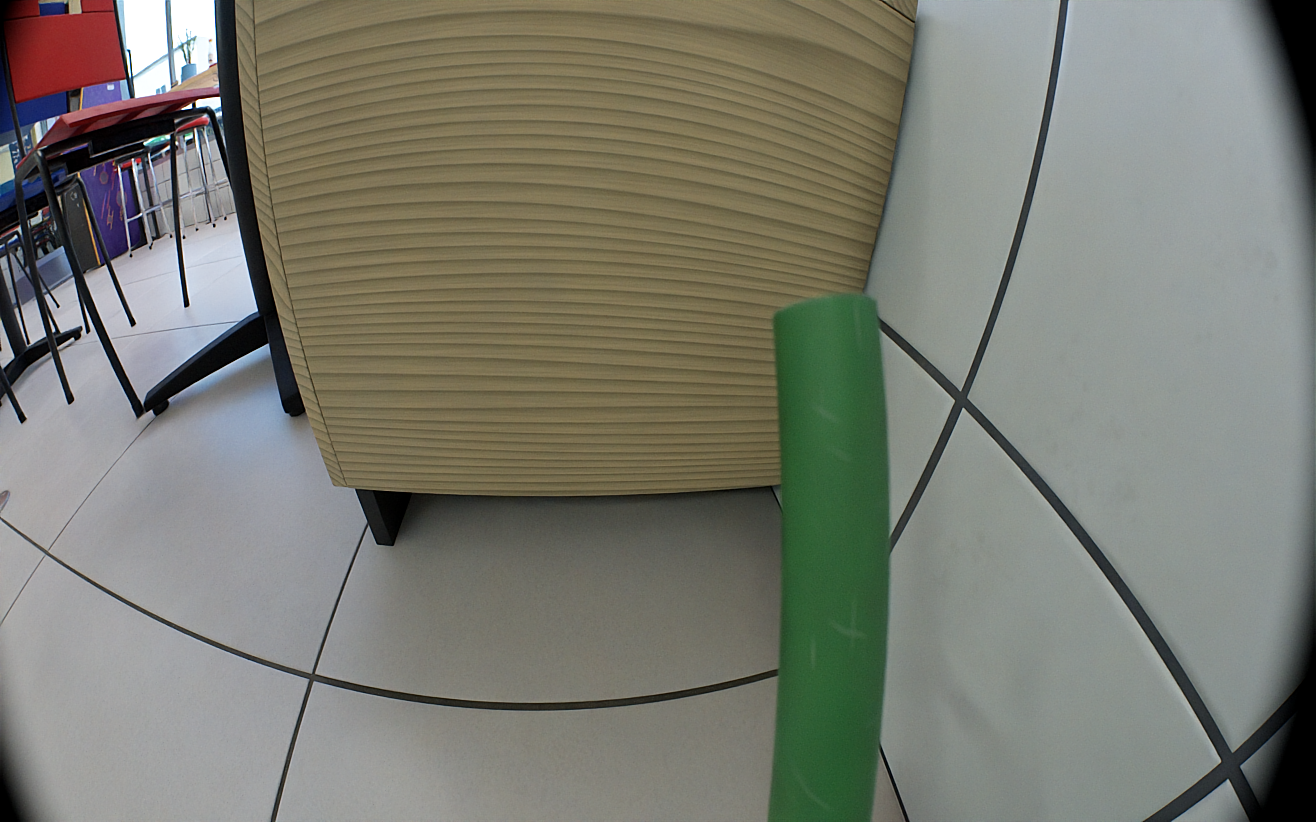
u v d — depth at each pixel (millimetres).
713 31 165
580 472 286
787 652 58
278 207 160
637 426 274
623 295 228
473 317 219
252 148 139
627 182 198
